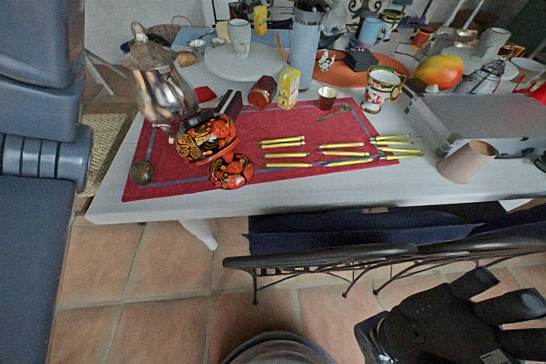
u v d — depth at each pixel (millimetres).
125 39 2106
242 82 730
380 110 653
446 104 589
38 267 205
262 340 796
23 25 165
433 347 264
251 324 932
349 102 679
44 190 245
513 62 807
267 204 437
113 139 946
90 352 849
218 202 434
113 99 1897
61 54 190
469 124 536
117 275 1024
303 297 1007
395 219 392
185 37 933
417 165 527
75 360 833
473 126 532
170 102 444
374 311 986
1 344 171
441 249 222
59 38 179
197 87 678
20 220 215
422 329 280
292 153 511
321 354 779
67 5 167
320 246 359
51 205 237
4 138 239
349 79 755
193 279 1030
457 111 570
